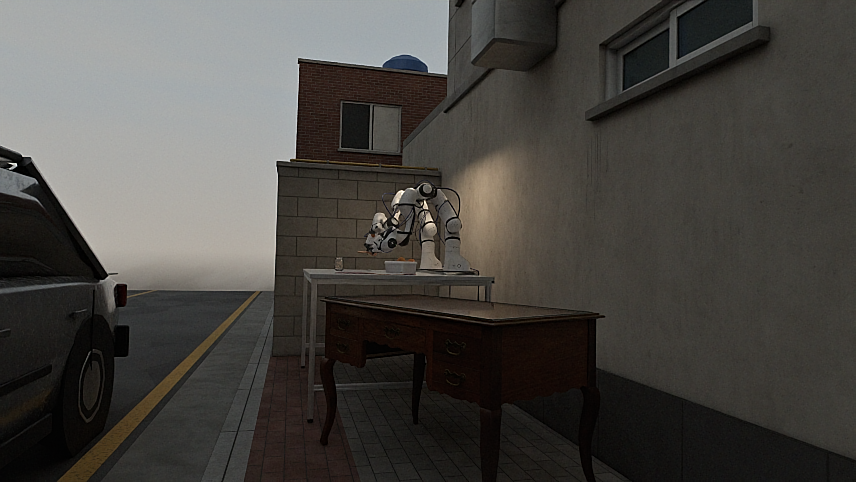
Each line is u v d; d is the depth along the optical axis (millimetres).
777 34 1778
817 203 1625
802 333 1659
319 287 5431
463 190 5015
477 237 4598
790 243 1709
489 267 4298
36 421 2201
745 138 1893
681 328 2174
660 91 2344
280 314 5330
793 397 1682
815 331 1618
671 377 2222
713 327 2010
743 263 1885
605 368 2686
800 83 1692
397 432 3049
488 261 4324
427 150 6419
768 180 1796
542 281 3387
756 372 1818
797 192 1691
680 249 2194
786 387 1707
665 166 2298
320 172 5467
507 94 4043
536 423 3280
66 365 2487
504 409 3578
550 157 3333
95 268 3018
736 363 1901
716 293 2001
